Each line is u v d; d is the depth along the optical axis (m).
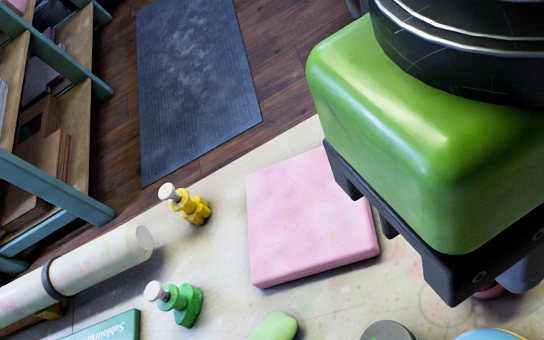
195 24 2.424
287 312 0.445
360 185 0.133
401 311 0.394
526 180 0.097
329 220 0.446
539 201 0.106
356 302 0.417
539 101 0.087
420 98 0.098
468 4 0.092
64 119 2.315
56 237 2.186
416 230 0.111
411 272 0.405
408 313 0.391
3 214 2.061
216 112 2.027
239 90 2.017
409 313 0.390
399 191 0.106
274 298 0.458
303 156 0.497
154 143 2.138
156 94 2.310
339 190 0.456
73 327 0.575
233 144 1.892
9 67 2.046
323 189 0.466
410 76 0.102
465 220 0.096
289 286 0.456
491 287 0.345
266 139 1.816
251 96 1.964
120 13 2.904
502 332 0.322
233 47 2.176
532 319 0.346
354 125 0.108
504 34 0.084
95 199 2.172
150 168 2.073
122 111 2.396
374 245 0.416
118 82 2.544
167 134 2.124
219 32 2.285
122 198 2.080
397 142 0.096
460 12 0.091
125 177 2.138
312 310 0.433
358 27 0.116
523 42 0.083
